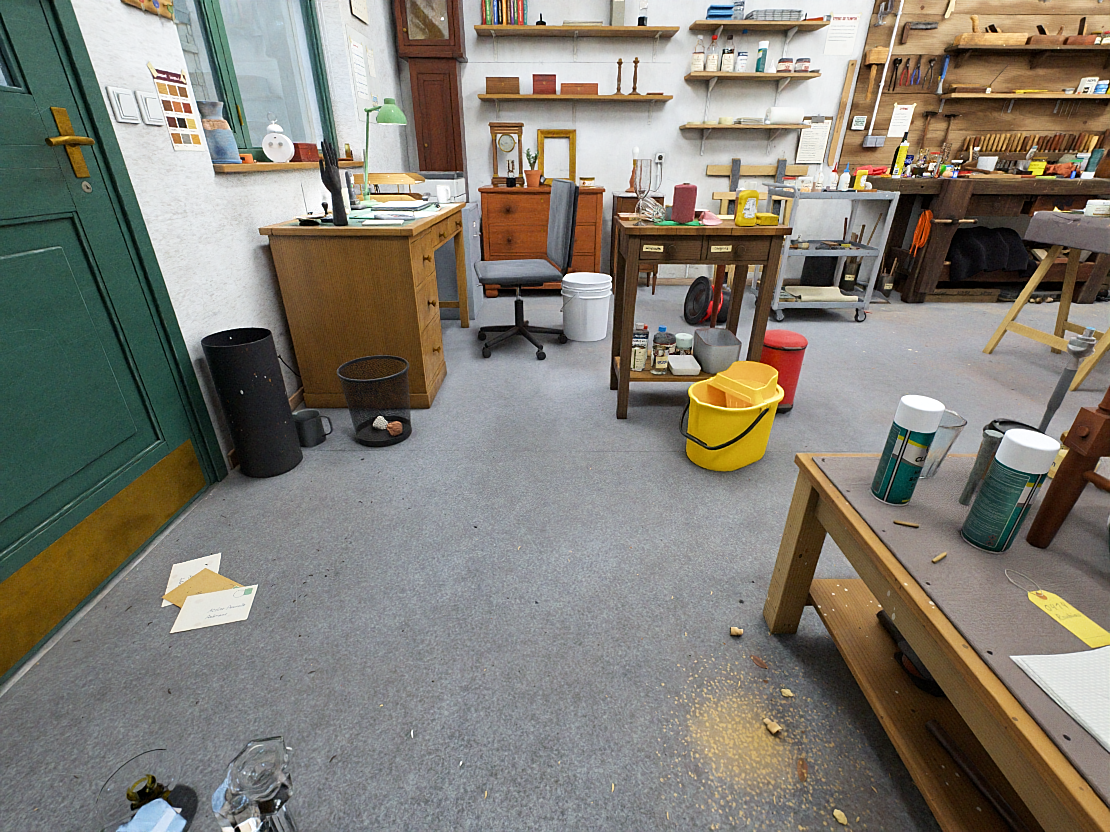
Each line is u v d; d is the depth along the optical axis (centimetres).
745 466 186.0
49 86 117.1
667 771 93.5
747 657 114.9
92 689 107.3
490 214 377.8
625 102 388.2
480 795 89.9
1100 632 65.6
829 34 369.6
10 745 97.1
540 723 101.3
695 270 444.1
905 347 304.0
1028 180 356.4
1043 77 379.9
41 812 87.2
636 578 136.3
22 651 111.3
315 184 247.0
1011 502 74.7
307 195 239.0
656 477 179.4
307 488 172.5
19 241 111.8
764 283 193.4
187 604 127.3
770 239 186.8
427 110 369.0
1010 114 390.6
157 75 148.4
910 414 82.9
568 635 120.0
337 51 282.5
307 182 239.0
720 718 102.4
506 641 118.4
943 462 102.3
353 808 88.0
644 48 373.1
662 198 384.7
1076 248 246.4
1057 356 291.3
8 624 108.5
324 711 103.3
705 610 126.8
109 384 133.7
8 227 109.6
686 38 370.5
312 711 103.3
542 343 307.6
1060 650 63.3
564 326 316.6
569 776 92.7
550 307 381.1
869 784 91.7
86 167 125.9
